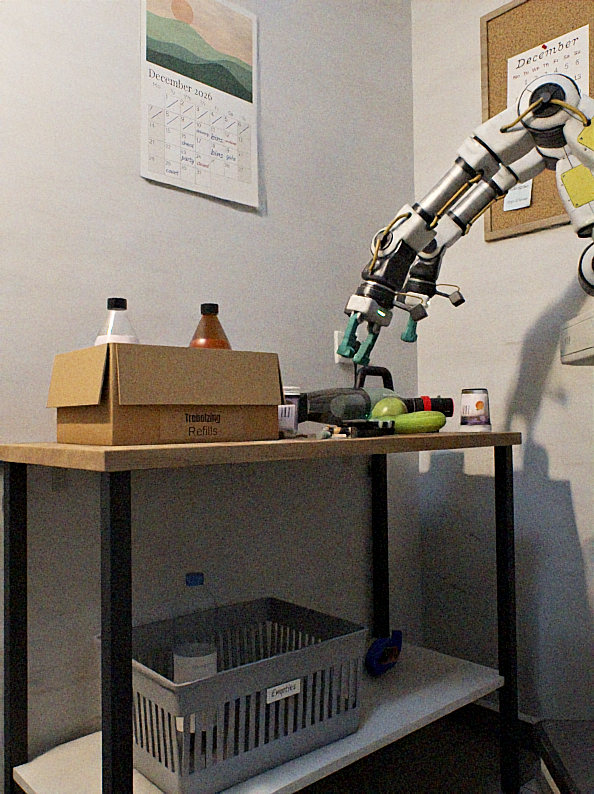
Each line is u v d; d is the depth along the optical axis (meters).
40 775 1.095
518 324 1.711
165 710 1.009
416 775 1.562
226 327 1.494
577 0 1.590
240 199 1.521
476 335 1.803
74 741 1.210
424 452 1.929
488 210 1.758
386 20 1.897
